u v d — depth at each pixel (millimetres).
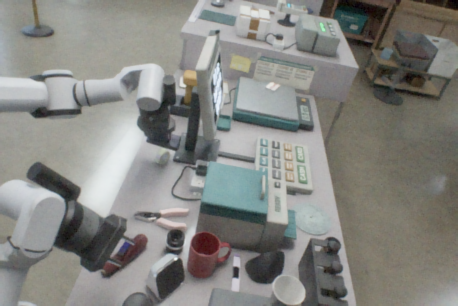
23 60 3533
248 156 1450
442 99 4576
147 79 1008
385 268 2310
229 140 1533
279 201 1091
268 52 1872
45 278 1872
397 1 5357
